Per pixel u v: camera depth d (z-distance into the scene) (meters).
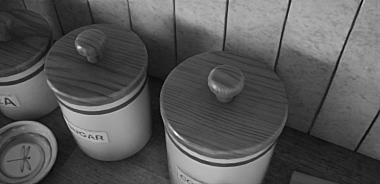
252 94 0.384
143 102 0.458
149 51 0.546
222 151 0.350
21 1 0.590
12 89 0.484
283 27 0.419
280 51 0.444
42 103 0.524
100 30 0.457
